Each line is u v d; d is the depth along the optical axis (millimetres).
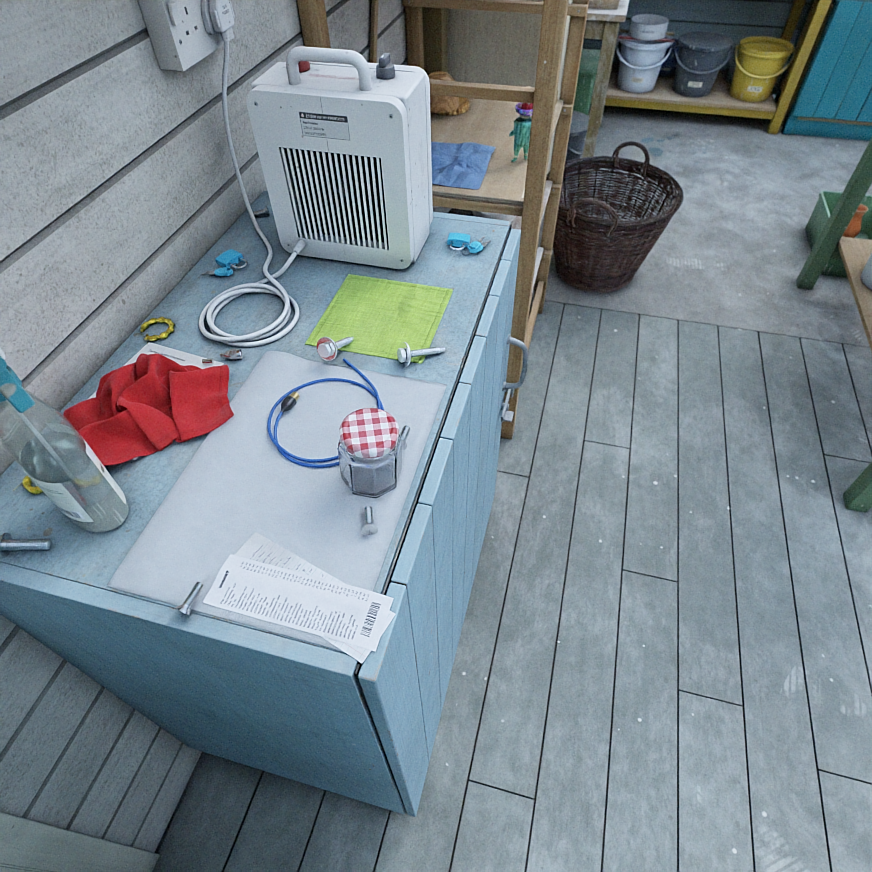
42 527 629
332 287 903
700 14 3439
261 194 1095
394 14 1576
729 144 3220
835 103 3111
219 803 1235
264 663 567
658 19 3249
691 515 1679
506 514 1690
